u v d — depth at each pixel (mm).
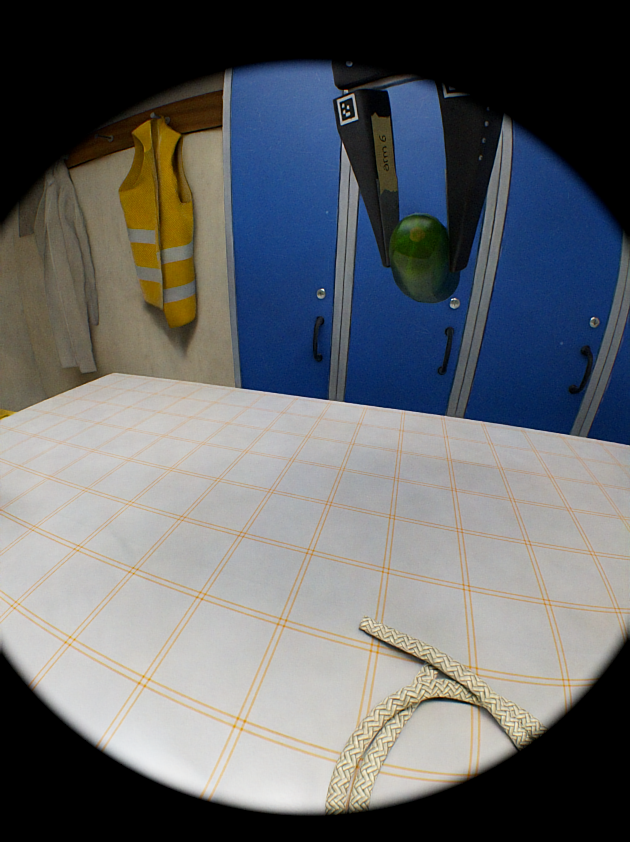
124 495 362
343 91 558
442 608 248
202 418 552
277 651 217
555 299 618
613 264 549
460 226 189
